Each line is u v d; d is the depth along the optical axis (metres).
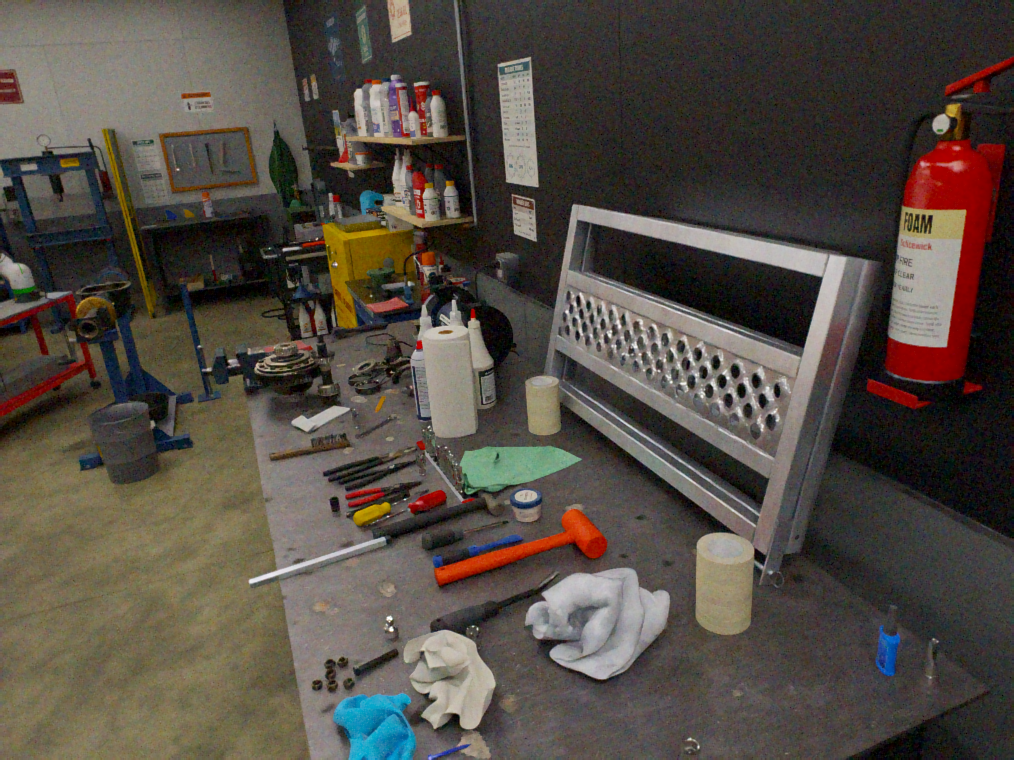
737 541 1.179
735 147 1.566
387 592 1.346
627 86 1.905
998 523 1.167
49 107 6.987
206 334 6.560
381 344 2.665
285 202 8.043
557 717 1.042
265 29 7.467
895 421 1.316
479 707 1.062
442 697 1.049
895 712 1.005
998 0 1.008
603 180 2.118
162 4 7.076
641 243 1.994
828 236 1.375
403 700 1.077
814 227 1.403
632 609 1.118
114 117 7.208
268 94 7.657
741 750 0.967
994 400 1.131
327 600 1.337
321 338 2.187
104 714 2.328
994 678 1.231
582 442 1.871
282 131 7.815
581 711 1.049
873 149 1.244
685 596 1.270
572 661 1.124
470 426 1.961
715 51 1.564
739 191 1.582
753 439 1.294
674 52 1.695
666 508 1.543
